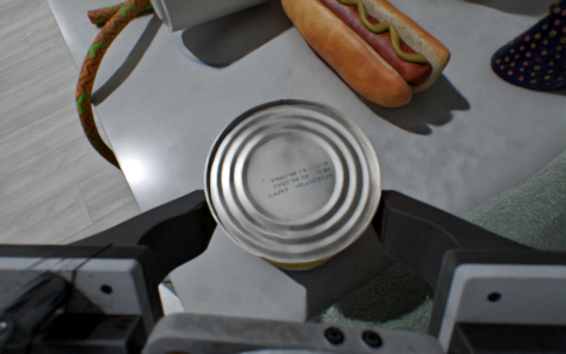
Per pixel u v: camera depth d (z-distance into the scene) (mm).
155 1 239
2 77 1440
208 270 219
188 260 126
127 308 74
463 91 253
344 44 228
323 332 54
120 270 70
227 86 269
